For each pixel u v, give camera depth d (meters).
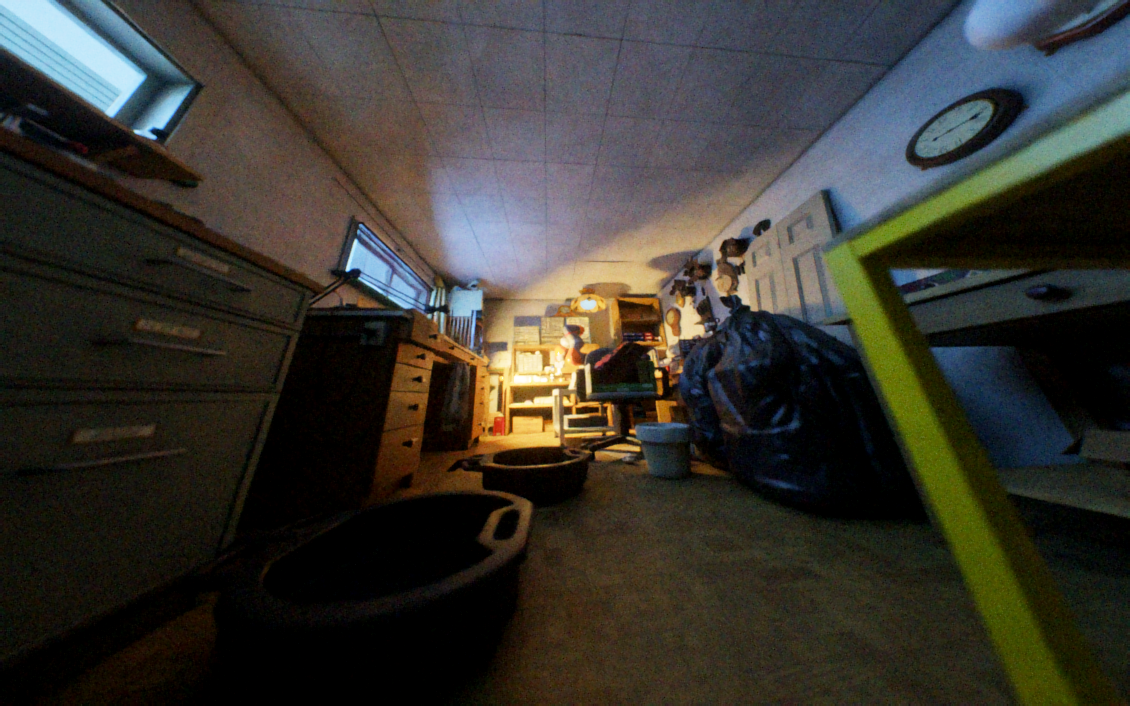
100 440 0.381
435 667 0.324
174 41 0.908
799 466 0.819
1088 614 0.427
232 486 0.539
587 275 3.177
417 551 0.631
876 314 0.274
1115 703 0.174
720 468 1.313
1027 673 0.190
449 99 1.284
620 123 1.420
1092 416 0.736
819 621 0.428
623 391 1.792
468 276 3.129
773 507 0.854
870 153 1.295
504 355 3.104
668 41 1.096
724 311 2.374
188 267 0.448
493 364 3.057
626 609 0.463
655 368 1.897
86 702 0.339
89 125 0.663
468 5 0.980
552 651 0.390
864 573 0.537
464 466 0.993
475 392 2.149
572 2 0.980
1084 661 0.180
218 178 1.025
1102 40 0.754
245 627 0.298
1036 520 0.727
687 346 2.466
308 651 0.291
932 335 0.649
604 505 0.907
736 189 1.905
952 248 0.305
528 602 0.485
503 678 0.354
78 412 0.363
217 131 1.024
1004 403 0.924
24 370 0.326
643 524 0.766
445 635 0.330
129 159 0.756
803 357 0.961
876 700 0.317
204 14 0.985
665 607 0.465
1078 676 0.177
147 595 0.423
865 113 1.312
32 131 0.654
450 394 1.753
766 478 0.899
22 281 0.326
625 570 0.566
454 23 1.027
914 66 1.137
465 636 0.351
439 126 1.410
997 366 0.938
